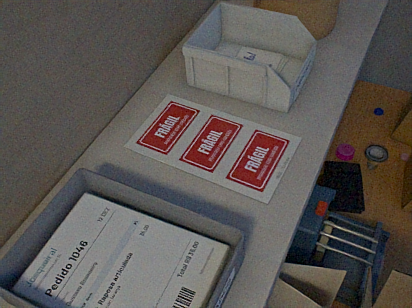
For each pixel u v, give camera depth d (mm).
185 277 343
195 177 434
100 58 445
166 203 368
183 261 353
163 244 364
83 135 460
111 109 493
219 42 575
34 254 375
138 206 399
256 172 432
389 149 945
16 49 343
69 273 352
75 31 398
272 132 468
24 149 385
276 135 464
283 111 487
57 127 417
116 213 388
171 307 328
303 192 415
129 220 382
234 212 404
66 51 396
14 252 350
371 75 1713
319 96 503
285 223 393
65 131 430
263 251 376
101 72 454
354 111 1028
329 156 941
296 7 532
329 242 772
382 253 753
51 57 381
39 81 376
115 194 403
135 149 463
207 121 484
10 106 355
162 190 426
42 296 340
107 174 444
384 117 1009
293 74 525
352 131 986
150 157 455
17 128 370
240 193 418
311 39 517
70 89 417
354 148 952
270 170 432
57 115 412
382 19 1532
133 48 496
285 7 537
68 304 334
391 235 807
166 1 531
